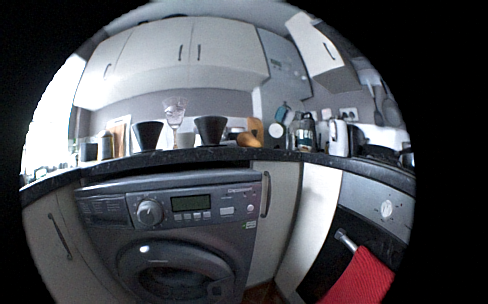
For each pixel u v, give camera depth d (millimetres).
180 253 295
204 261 312
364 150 284
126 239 285
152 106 731
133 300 396
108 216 281
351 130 312
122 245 288
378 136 219
